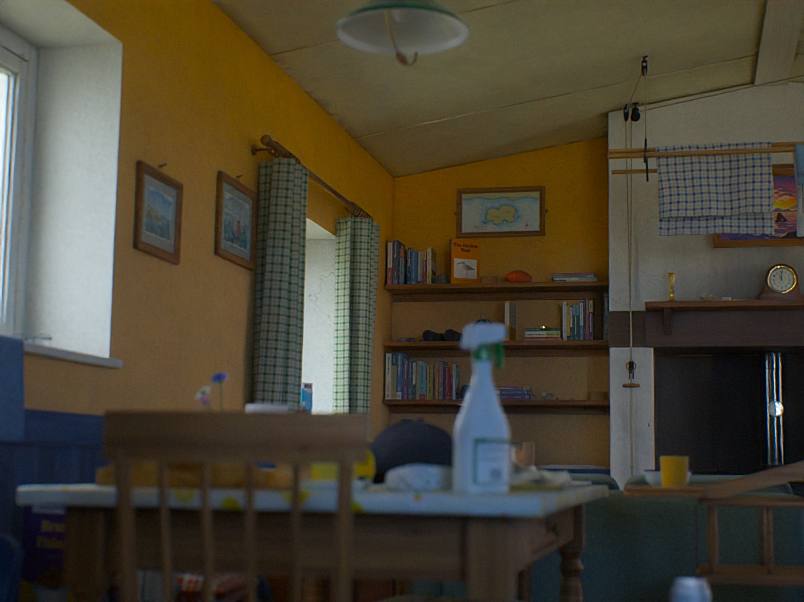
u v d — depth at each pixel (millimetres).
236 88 4417
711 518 3045
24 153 3493
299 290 4646
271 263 4504
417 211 6711
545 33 4936
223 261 4269
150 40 3714
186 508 2079
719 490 3026
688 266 5915
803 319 5748
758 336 5783
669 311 5777
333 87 5206
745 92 5960
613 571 3636
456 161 6601
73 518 2096
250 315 4523
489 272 6582
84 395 3278
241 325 4431
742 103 5957
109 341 3423
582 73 5478
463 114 5818
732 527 3579
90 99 3529
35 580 2749
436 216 6684
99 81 3530
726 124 5961
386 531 2000
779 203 5851
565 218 6530
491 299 6540
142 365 3627
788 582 2978
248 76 4540
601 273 6452
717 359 6257
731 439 6194
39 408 3051
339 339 5524
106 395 3401
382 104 5511
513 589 1958
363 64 4991
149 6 3711
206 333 4110
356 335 5552
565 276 6299
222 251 4212
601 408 6344
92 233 3475
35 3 3232
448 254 6643
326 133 5510
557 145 6570
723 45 5375
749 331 5794
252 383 4521
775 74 5765
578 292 6444
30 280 3498
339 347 5518
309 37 4635
